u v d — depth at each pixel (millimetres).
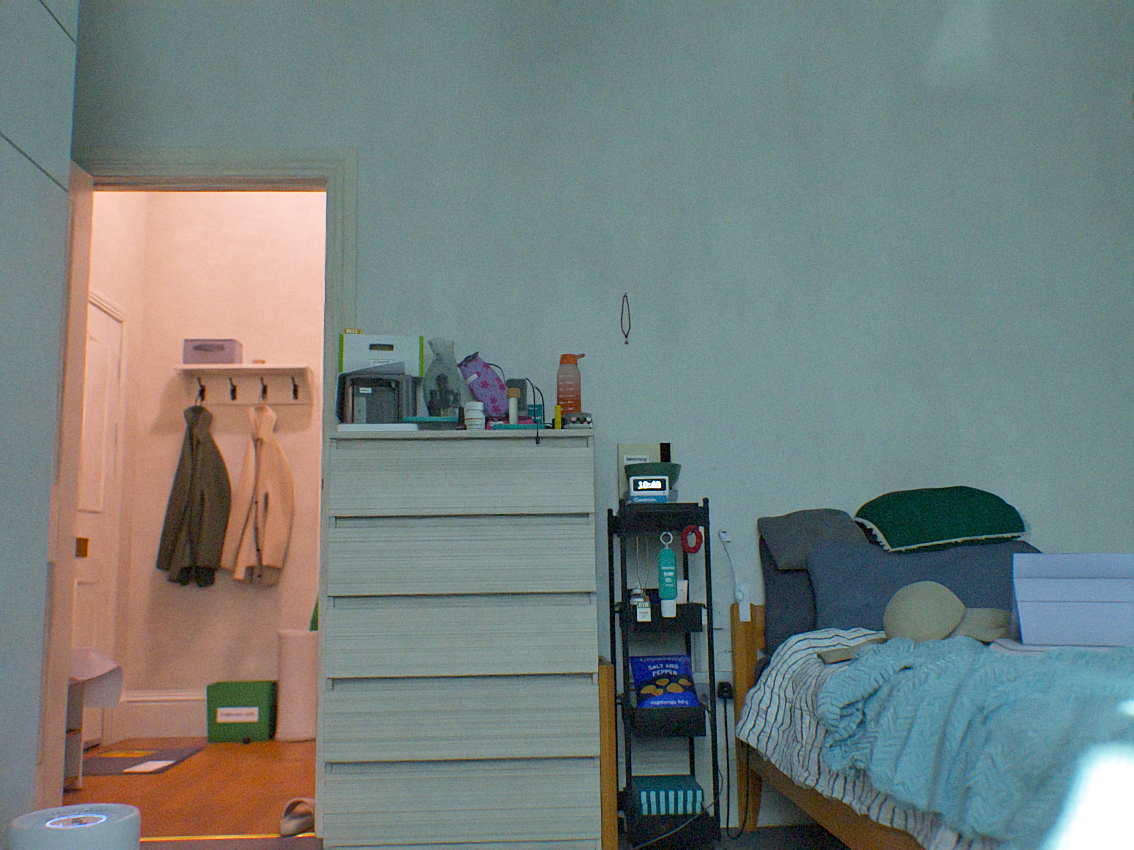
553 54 3415
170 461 5282
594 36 3431
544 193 3344
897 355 3318
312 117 3345
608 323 3290
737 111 3415
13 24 2015
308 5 3401
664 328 3296
